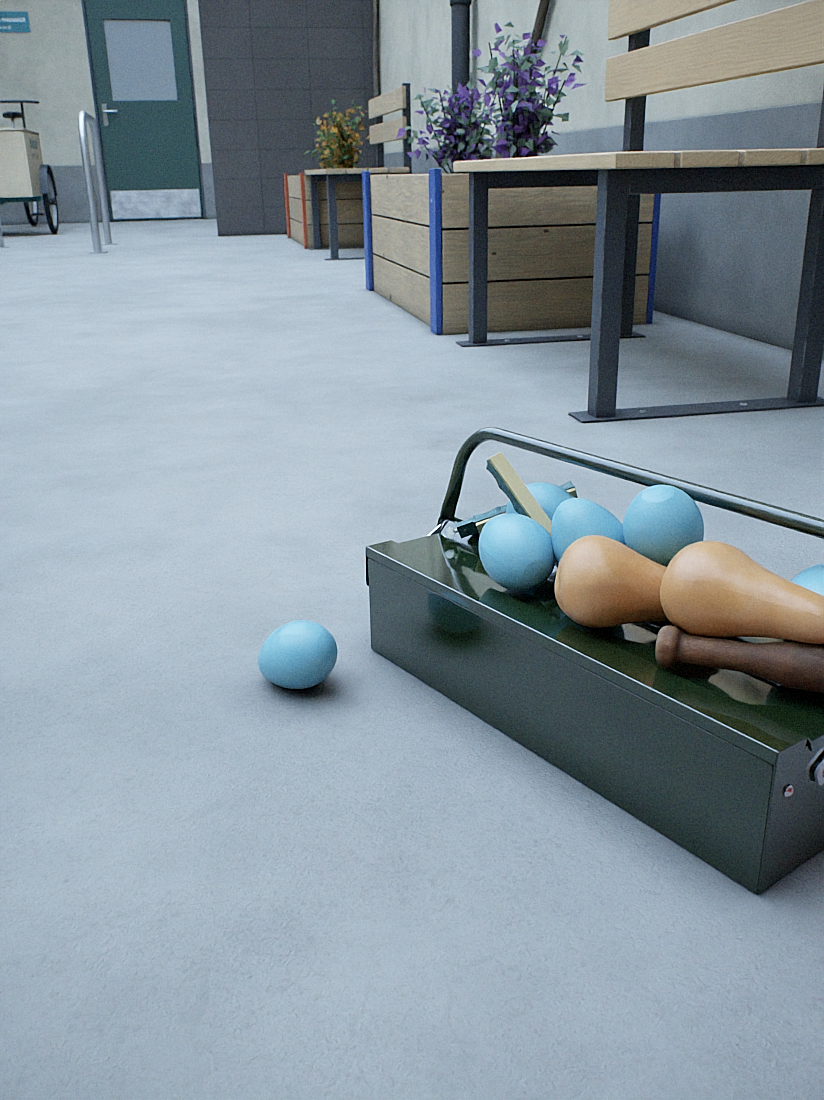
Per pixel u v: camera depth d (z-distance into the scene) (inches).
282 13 271.38
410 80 241.33
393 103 198.48
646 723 25.44
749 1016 20.37
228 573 43.64
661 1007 20.63
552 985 21.25
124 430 68.77
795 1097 18.58
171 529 49.25
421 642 33.41
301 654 32.17
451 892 24.05
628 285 100.19
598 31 129.94
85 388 82.83
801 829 24.09
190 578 43.19
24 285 164.99
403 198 119.86
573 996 20.96
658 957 21.94
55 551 46.66
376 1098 18.74
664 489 28.21
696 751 24.24
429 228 104.33
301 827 26.57
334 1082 19.09
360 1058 19.60
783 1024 20.16
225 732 31.18
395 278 129.48
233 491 54.97
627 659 26.56
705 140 104.97
